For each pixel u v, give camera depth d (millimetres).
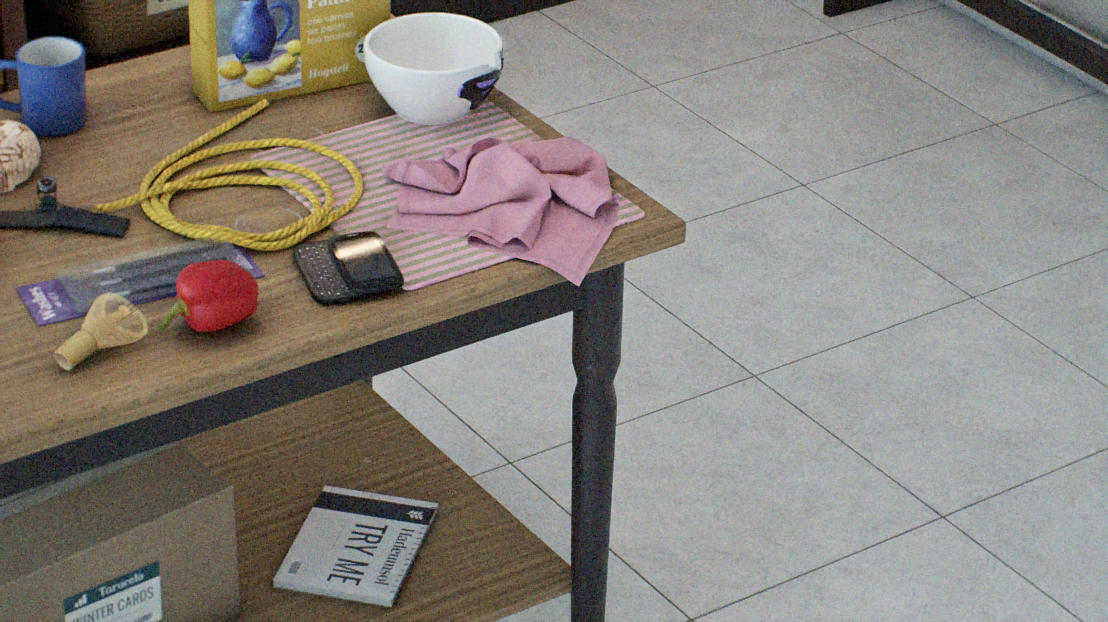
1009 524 3936
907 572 3829
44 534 3101
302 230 3033
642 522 3906
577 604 3396
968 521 3939
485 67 3236
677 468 4025
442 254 3022
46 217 3044
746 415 4153
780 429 4124
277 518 3470
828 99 5066
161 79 3367
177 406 2875
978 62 5227
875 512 3950
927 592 3790
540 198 3111
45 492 3171
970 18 5391
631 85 5081
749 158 4855
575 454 3281
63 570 3068
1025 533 3919
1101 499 3998
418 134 3260
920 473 4038
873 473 4034
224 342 2855
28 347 2830
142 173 3160
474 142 3249
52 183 3054
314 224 3042
